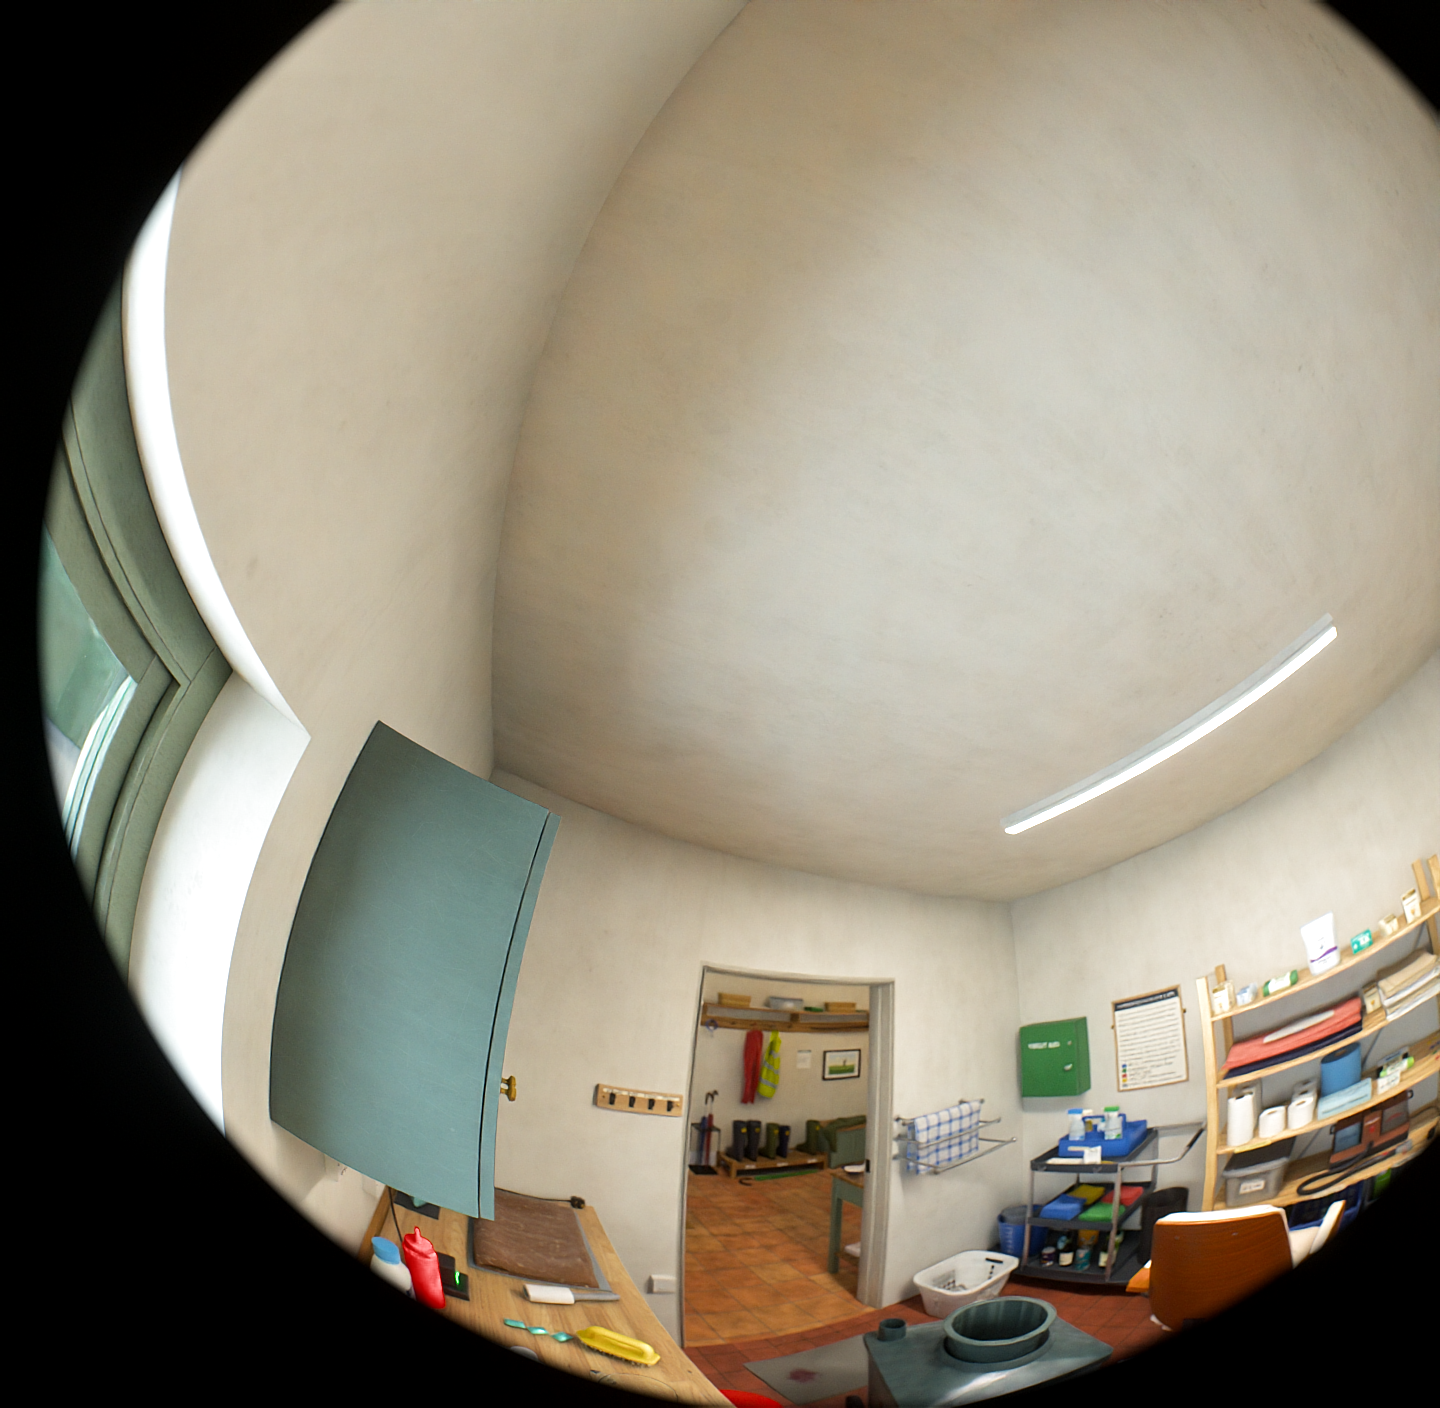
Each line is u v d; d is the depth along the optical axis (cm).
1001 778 116.7
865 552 67.1
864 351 46.9
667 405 51.8
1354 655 79.0
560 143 19.2
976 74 21.6
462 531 49.9
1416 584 57.0
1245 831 145.5
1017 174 30.1
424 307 20.3
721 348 46.8
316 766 26.1
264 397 9.5
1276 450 46.7
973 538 64.4
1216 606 70.3
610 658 86.8
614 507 62.4
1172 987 131.8
